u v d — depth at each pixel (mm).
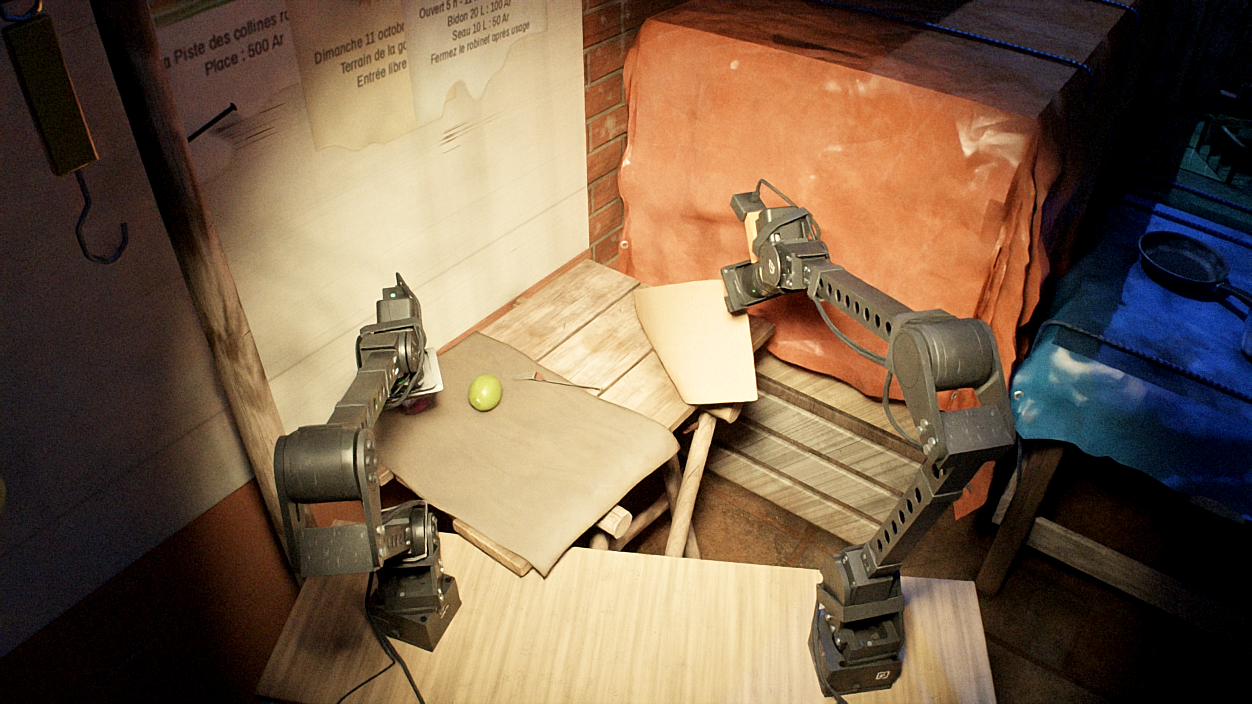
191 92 1080
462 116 1510
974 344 785
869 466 1986
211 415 1314
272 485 1258
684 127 1745
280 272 1322
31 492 1098
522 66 1582
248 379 1137
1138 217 1926
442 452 1427
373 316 1525
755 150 1665
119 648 1314
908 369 807
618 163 1961
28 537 1116
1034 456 1765
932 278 1533
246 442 1208
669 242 1902
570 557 1299
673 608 1226
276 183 1252
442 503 1339
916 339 787
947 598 1229
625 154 1856
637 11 1794
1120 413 1492
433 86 1423
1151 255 1784
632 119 1822
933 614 1208
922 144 1451
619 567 1284
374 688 1123
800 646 1173
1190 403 1420
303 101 1233
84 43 941
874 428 1934
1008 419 777
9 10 854
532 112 1656
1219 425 1392
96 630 1264
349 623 1203
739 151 1689
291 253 1325
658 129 1785
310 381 1461
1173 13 3935
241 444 1386
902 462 1915
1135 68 2022
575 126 1781
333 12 1208
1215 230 1864
